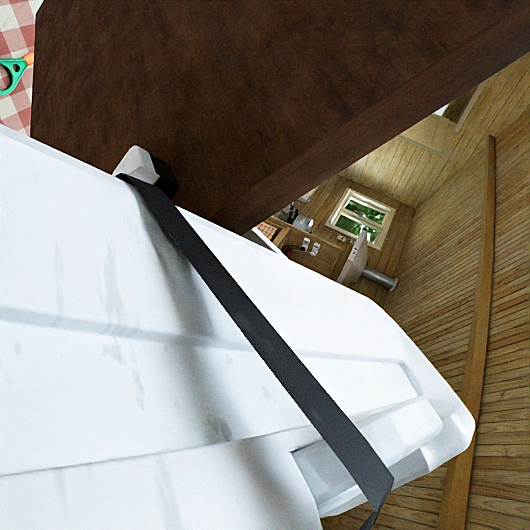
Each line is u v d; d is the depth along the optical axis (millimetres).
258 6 106
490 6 64
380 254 4282
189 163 110
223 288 51
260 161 93
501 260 2263
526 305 1786
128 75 148
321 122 84
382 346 116
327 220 4557
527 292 1840
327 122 83
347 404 72
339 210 4775
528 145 2879
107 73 163
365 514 1831
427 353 2405
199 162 107
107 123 150
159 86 130
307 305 89
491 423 1511
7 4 509
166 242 60
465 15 67
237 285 56
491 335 1906
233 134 101
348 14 85
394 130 88
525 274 1950
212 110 109
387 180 4896
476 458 1458
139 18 156
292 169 91
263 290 75
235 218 105
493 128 3648
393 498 1736
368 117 80
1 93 557
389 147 4532
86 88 175
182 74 123
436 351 2319
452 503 1333
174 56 129
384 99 76
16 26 535
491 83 3365
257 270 81
